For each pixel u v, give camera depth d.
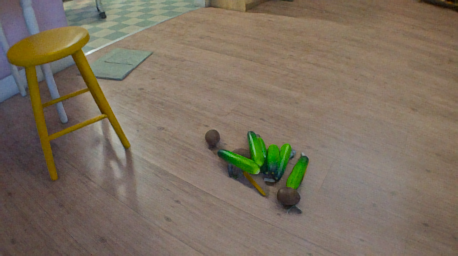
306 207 0.900
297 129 1.219
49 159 0.932
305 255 0.766
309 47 1.948
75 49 0.839
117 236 0.807
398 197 0.917
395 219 0.846
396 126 1.240
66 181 0.970
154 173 1.015
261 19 2.442
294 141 1.157
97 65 1.697
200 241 0.805
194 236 0.818
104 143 1.140
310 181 0.988
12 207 0.862
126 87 1.499
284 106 1.356
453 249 0.740
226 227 0.844
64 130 0.943
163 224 0.848
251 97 1.416
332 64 1.739
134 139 1.162
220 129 1.217
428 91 1.511
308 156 1.088
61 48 0.803
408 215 0.855
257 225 0.849
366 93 1.468
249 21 2.389
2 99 1.406
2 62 1.352
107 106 1.007
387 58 1.860
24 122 1.253
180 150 1.113
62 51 0.802
